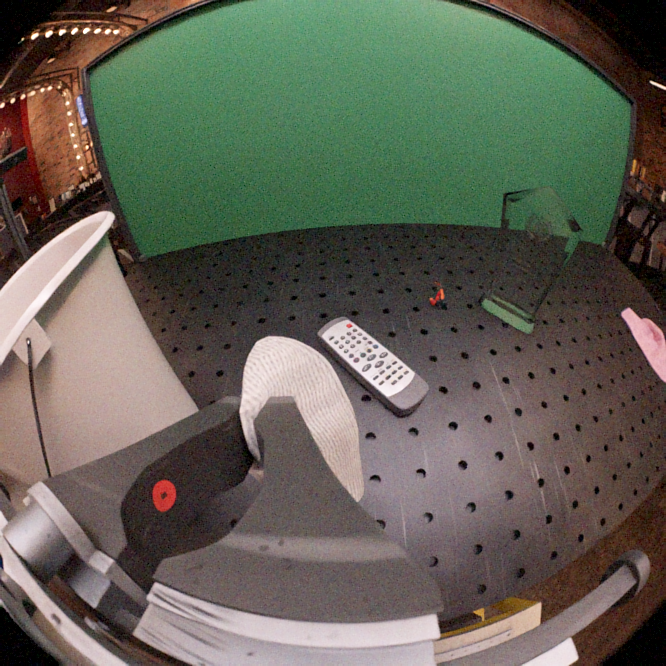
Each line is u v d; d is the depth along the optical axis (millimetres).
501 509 209
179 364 382
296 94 409
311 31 288
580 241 628
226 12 214
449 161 521
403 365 332
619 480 170
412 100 416
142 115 370
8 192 1896
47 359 88
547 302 427
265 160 521
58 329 95
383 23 268
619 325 359
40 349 76
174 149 462
